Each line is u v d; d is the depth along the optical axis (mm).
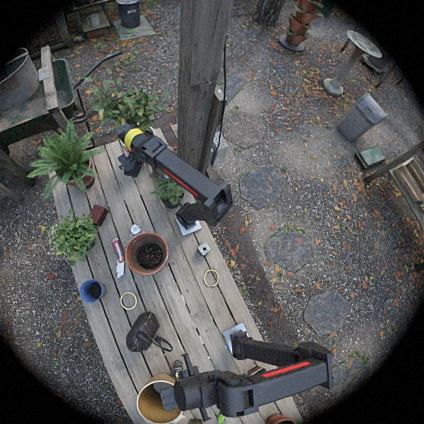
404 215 2083
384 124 2573
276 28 3069
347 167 2192
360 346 1561
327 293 1694
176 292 844
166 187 846
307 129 2318
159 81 2321
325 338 1569
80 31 2483
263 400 363
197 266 890
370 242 1917
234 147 2105
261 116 2301
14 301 1397
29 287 1449
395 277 1808
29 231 1599
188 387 384
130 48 2487
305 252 1799
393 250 1920
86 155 782
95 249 865
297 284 1700
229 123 2201
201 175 543
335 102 2566
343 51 3105
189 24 435
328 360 419
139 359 742
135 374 721
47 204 1693
